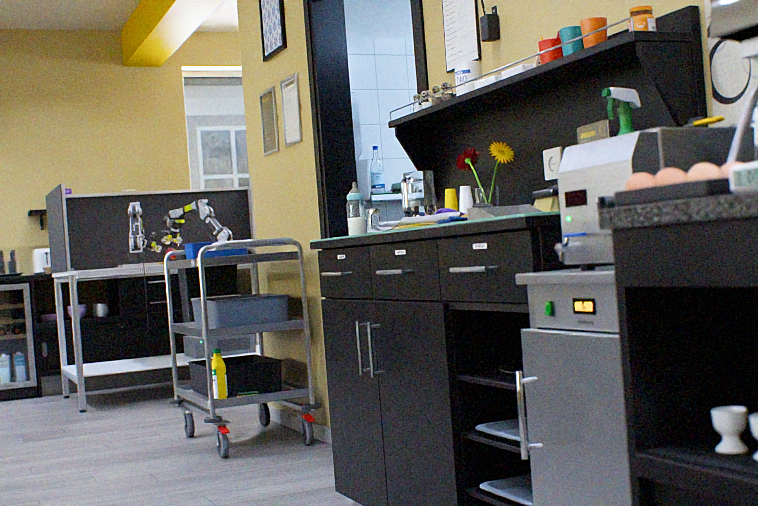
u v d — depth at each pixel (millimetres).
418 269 2559
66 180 8003
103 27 8069
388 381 2786
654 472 1423
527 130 2875
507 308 2203
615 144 1721
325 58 4513
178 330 4959
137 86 8247
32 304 7305
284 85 4912
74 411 6419
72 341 7432
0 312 7697
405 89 5827
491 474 2484
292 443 4732
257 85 5342
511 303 2193
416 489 2663
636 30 2165
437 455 2532
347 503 3499
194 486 3953
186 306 5262
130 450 4860
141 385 7618
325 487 3770
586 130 2500
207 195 7643
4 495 4032
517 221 2063
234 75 8764
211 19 8092
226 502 3646
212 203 7656
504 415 2504
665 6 2341
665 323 1489
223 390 4560
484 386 2484
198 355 6944
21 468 4591
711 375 1520
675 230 1348
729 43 2160
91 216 7291
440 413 2499
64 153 8003
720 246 1271
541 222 2053
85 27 8020
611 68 2498
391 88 5792
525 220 2039
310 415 4639
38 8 7340
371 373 2794
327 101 4511
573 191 1818
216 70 8685
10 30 7867
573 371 1800
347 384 3079
